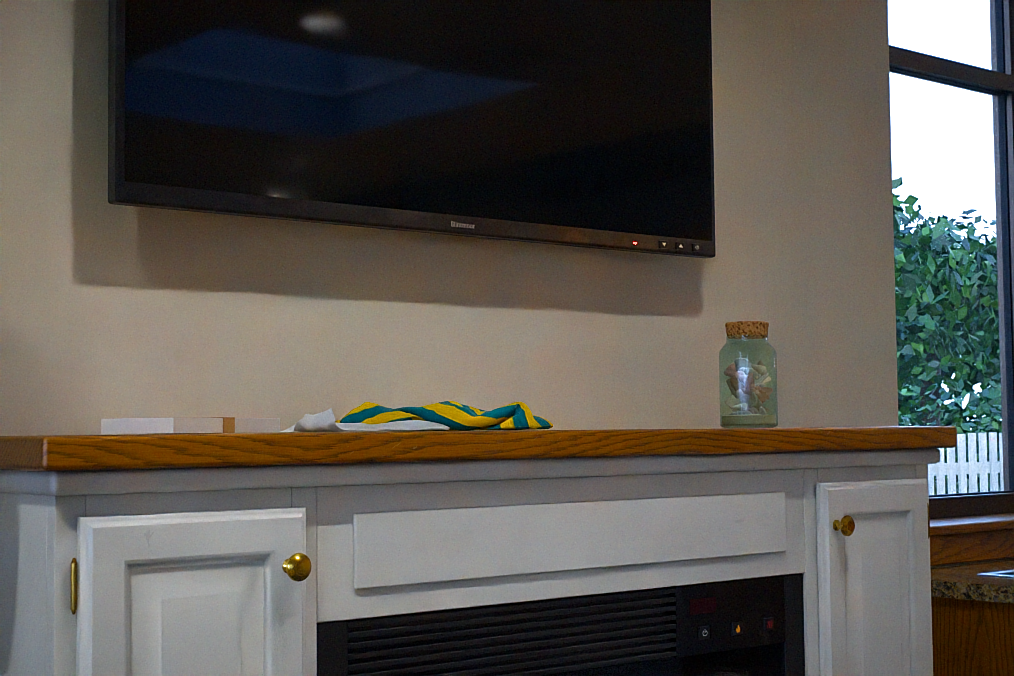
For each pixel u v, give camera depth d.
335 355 2.292
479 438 1.942
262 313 2.216
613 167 2.558
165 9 2.045
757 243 2.909
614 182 2.557
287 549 1.779
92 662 1.621
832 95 3.077
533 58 2.457
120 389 2.070
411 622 1.929
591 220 2.519
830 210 3.054
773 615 2.344
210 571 1.724
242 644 1.739
